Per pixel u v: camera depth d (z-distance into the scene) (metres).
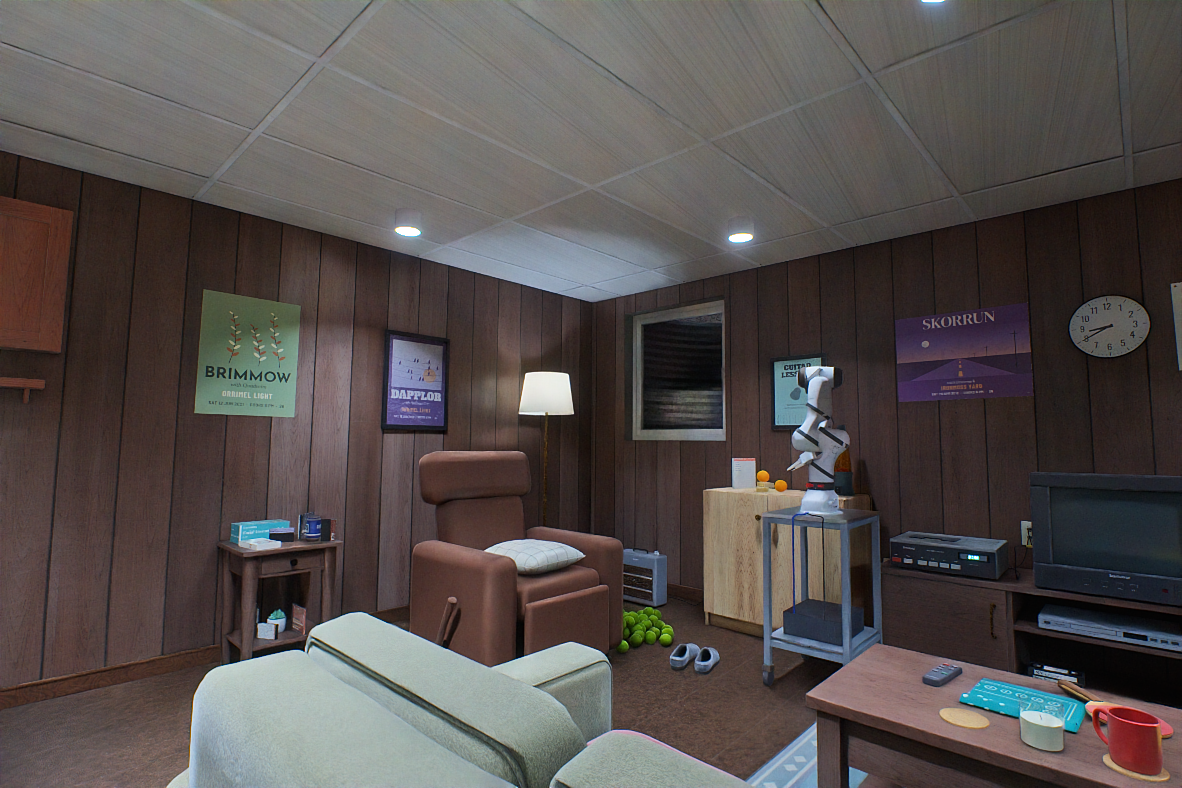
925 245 3.201
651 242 3.448
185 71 1.861
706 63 1.810
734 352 3.970
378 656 0.710
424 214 3.047
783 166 2.481
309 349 3.226
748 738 2.147
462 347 3.957
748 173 2.544
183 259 2.814
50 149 2.367
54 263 2.400
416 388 3.677
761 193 2.753
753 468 3.768
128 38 1.703
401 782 0.512
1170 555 2.113
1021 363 2.865
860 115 2.085
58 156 2.427
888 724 1.348
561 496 4.547
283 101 2.025
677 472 4.221
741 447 3.885
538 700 0.578
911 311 3.228
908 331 3.229
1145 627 2.227
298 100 2.023
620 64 1.819
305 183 2.683
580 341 4.791
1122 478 2.209
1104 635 2.241
